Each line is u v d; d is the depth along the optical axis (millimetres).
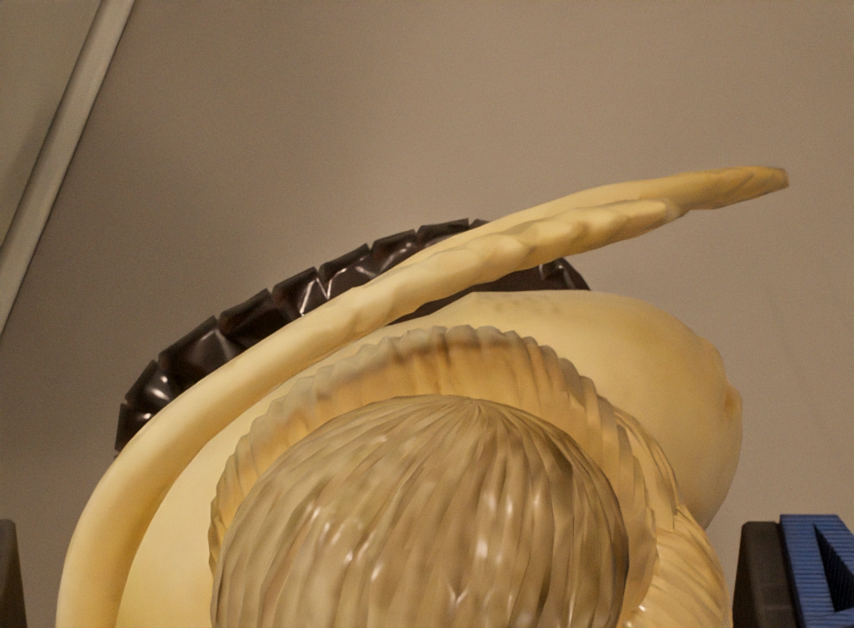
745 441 332
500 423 94
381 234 334
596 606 93
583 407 99
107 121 334
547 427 95
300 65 339
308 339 96
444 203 336
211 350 245
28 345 325
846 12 350
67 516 320
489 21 344
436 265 95
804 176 343
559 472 93
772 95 345
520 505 92
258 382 96
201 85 337
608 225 93
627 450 100
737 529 329
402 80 340
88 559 101
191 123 335
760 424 333
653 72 344
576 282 259
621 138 341
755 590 128
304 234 333
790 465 332
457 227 244
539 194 338
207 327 246
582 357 124
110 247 330
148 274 329
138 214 331
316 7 341
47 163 328
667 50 345
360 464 92
